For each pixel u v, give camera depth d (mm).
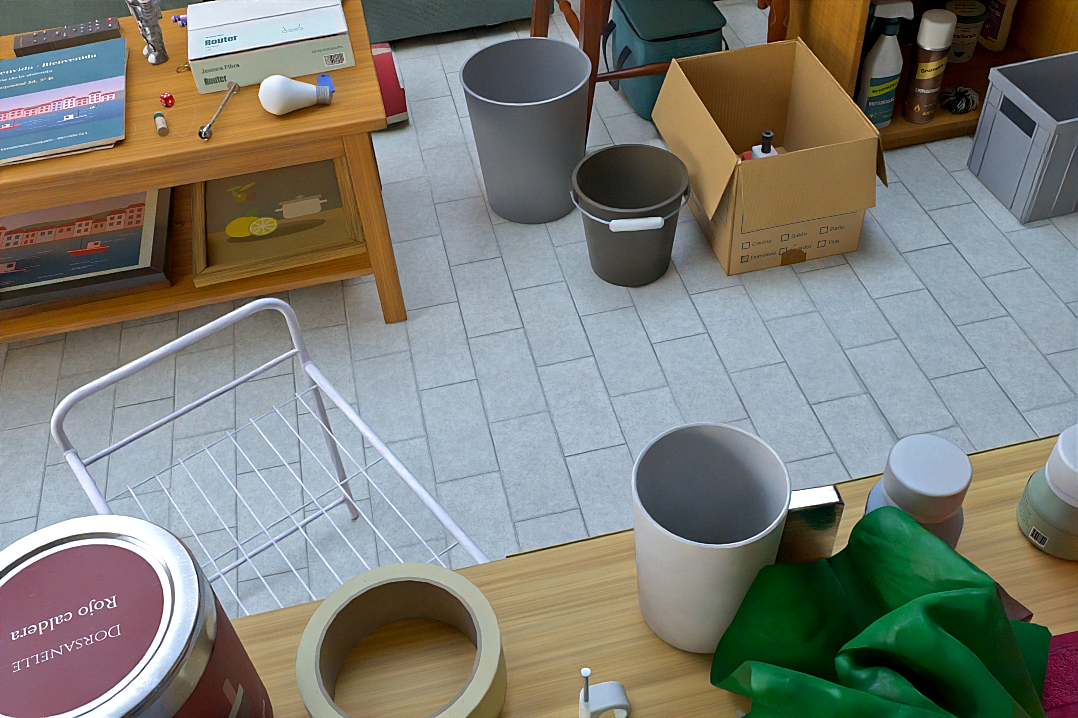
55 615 413
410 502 1530
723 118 2020
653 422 1610
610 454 1570
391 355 1753
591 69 1977
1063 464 508
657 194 1854
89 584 422
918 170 2027
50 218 1824
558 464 1563
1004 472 581
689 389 1655
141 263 1717
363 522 1509
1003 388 1614
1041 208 1867
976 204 1941
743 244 1795
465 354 1743
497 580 552
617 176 1852
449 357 1741
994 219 1906
